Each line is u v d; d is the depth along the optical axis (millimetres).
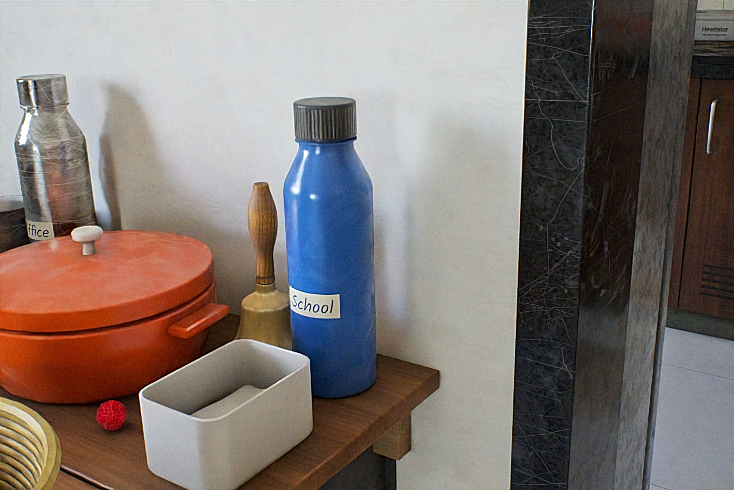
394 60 649
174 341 669
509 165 618
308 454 587
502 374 673
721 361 2341
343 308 635
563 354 627
